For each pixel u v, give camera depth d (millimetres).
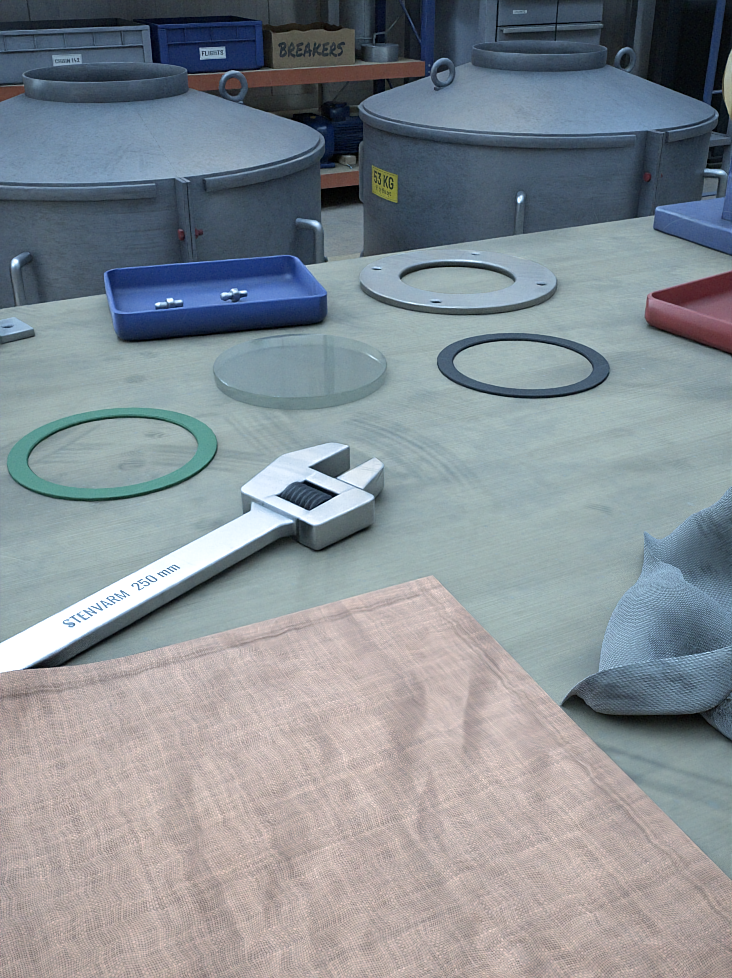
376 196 2744
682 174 2573
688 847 324
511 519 505
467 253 892
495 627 427
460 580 458
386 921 300
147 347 710
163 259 2038
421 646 414
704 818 336
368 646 414
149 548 481
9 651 398
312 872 315
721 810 339
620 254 911
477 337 722
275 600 444
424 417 610
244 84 2417
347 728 372
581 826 331
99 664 402
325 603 442
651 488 533
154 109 2153
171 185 1983
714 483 538
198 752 361
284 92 4674
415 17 4444
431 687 392
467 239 2562
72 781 349
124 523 501
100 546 483
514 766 355
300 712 379
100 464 556
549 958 289
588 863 318
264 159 2109
